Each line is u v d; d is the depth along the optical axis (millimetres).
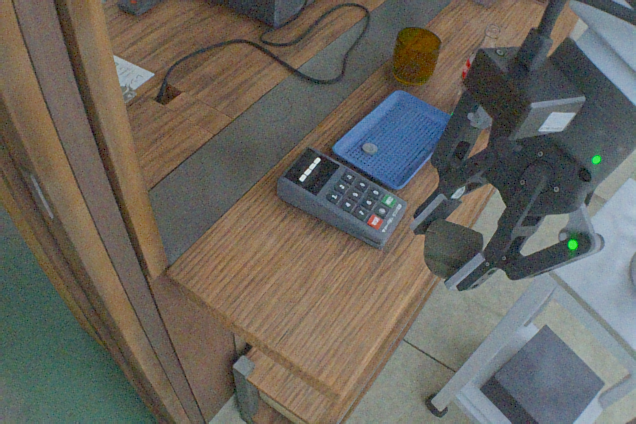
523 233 312
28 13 320
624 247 832
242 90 873
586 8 236
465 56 975
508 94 221
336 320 621
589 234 271
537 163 295
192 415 1084
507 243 308
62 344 1490
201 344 934
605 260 813
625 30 216
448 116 838
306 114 841
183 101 849
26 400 1367
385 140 809
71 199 442
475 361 1107
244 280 647
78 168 445
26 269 1639
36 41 339
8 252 1674
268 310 624
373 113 833
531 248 1811
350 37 987
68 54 382
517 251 321
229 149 784
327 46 963
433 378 1498
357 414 1423
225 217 705
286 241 687
